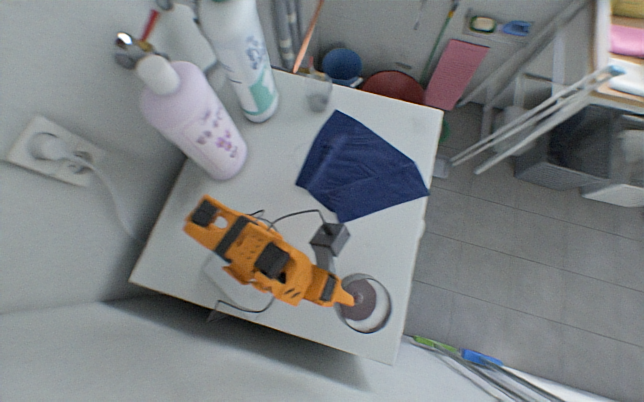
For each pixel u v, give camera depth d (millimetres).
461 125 1781
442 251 1550
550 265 1530
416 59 1638
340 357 680
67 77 392
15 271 394
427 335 1427
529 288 1495
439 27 1411
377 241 570
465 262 1533
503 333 1431
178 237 570
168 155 647
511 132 1244
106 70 445
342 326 523
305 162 618
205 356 454
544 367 1387
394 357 509
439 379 753
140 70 340
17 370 285
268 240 314
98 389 293
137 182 575
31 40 341
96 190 486
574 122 1600
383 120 651
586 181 1505
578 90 1478
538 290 1492
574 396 1121
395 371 702
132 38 468
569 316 1455
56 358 326
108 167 497
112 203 528
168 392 325
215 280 532
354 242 569
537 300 1477
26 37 335
